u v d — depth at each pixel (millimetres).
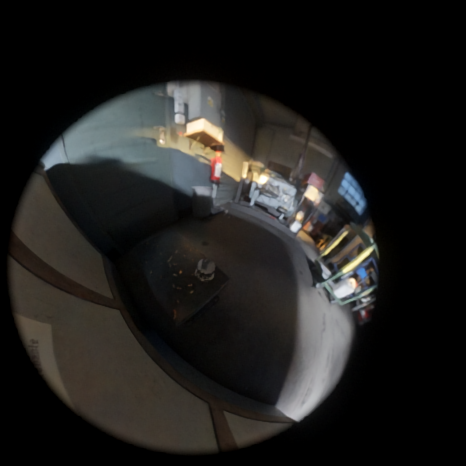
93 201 309
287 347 266
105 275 375
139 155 318
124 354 132
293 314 384
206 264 303
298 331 302
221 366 285
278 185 783
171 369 195
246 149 951
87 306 139
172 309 264
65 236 148
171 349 339
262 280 573
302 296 448
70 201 177
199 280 327
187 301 281
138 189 518
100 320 153
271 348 295
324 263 683
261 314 430
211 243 813
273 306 448
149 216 770
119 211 511
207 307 479
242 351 320
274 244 858
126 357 128
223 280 325
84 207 278
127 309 344
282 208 993
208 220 1115
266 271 621
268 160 1222
